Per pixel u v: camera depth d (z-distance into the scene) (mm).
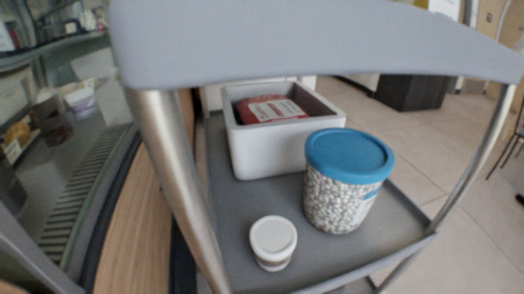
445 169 1315
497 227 851
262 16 80
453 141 1640
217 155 626
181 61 82
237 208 454
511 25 2156
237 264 347
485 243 793
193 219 142
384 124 1900
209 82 92
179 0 69
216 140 700
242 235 397
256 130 448
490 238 808
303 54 94
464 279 675
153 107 93
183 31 76
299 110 583
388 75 2189
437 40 107
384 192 483
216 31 79
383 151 347
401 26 97
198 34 78
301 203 463
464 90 2936
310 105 652
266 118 535
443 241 857
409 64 113
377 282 743
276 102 629
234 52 86
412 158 1435
